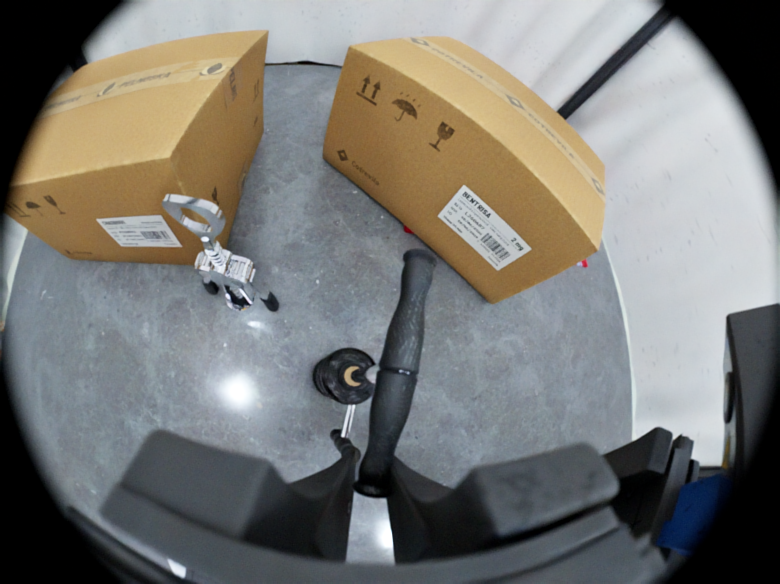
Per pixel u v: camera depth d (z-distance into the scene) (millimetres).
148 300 251
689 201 321
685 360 354
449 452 320
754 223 161
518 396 375
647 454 55
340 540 62
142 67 123
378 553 245
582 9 253
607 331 500
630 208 510
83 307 201
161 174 131
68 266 196
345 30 387
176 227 196
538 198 229
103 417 177
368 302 346
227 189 259
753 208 157
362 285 350
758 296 167
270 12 293
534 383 391
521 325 413
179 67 137
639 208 479
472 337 378
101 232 165
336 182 382
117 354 214
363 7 328
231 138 224
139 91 117
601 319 501
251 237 321
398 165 307
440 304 376
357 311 338
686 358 351
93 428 163
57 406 137
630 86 366
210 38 160
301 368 299
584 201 235
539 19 329
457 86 224
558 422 387
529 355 402
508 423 357
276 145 370
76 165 85
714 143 209
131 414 201
